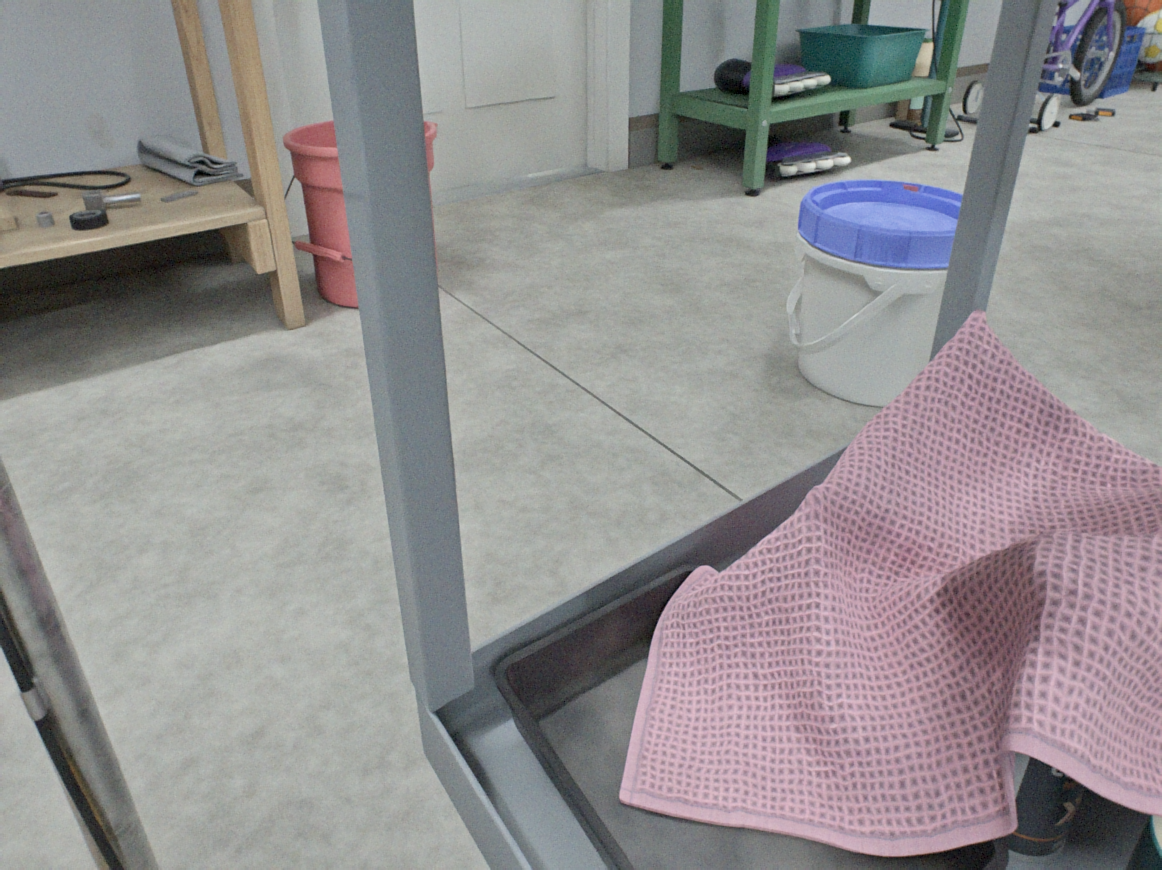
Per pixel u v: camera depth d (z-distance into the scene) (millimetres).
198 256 1950
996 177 717
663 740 548
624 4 2442
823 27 2832
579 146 2657
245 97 1378
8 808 697
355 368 1422
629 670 605
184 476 1135
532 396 1327
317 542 1006
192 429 1246
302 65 2043
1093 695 393
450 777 505
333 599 917
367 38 337
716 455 1169
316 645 856
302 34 2017
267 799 701
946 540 545
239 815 688
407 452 425
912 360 1241
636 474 1129
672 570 635
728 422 1249
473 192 2422
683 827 496
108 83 1729
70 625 885
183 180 1618
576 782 524
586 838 494
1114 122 3331
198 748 746
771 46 2192
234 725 768
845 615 529
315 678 817
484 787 525
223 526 1035
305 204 1617
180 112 1831
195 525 1037
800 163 2511
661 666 596
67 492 1104
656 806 505
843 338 1211
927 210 1335
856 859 477
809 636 525
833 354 1286
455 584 480
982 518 556
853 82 2635
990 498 564
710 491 1092
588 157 2681
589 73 2558
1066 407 573
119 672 826
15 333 1569
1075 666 391
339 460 1167
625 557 976
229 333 1559
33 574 276
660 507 1062
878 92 2569
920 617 503
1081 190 2414
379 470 1143
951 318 791
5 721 775
